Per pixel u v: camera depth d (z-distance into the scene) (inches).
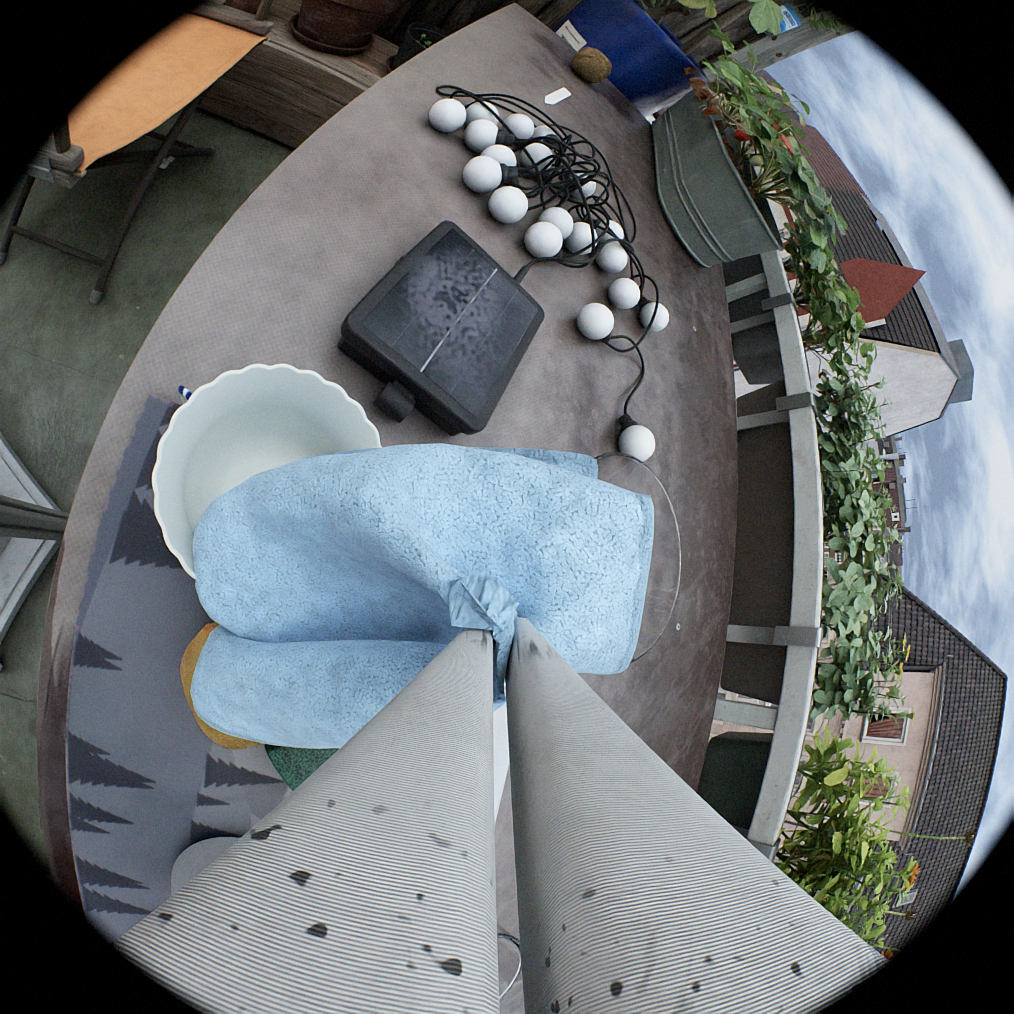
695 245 20.12
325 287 7.76
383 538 3.36
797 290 26.23
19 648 16.55
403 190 9.12
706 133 16.90
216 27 12.63
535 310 10.06
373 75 26.98
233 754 5.71
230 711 4.29
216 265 6.21
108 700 4.44
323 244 7.72
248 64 20.95
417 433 8.99
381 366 7.64
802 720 15.70
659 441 15.44
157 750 4.82
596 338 12.65
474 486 4.01
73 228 19.06
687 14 15.30
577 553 3.77
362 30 21.89
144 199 23.67
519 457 4.13
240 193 30.45
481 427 8.65
